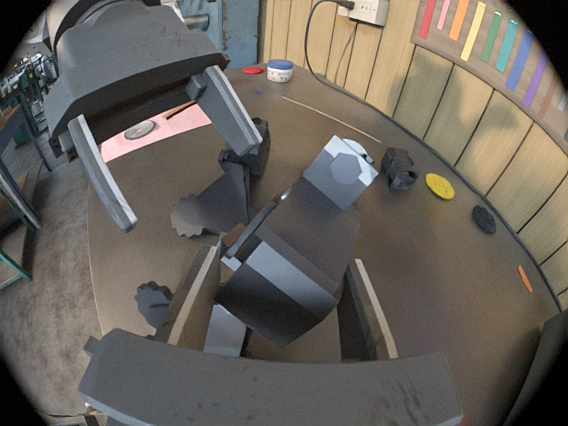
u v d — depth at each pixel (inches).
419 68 15.38
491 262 10.36
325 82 23.99
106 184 3.32
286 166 13.76
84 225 47.58
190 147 14.45
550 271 9.46
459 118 14.41
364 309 3.09
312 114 18.27
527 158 10.04
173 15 4.08
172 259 9.53
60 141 2.95
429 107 16.52
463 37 10.14
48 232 44.42
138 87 3.81
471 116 13.33
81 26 2.59
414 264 10.18
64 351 27.96
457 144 15.62
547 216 9.40
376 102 21.43
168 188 12.08
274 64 21.07
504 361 6.44
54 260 39.97
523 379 5.35
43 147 70.34
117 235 9.94
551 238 9.24
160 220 10.74
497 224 12.44
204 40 4.40
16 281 33.07
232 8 24.78
